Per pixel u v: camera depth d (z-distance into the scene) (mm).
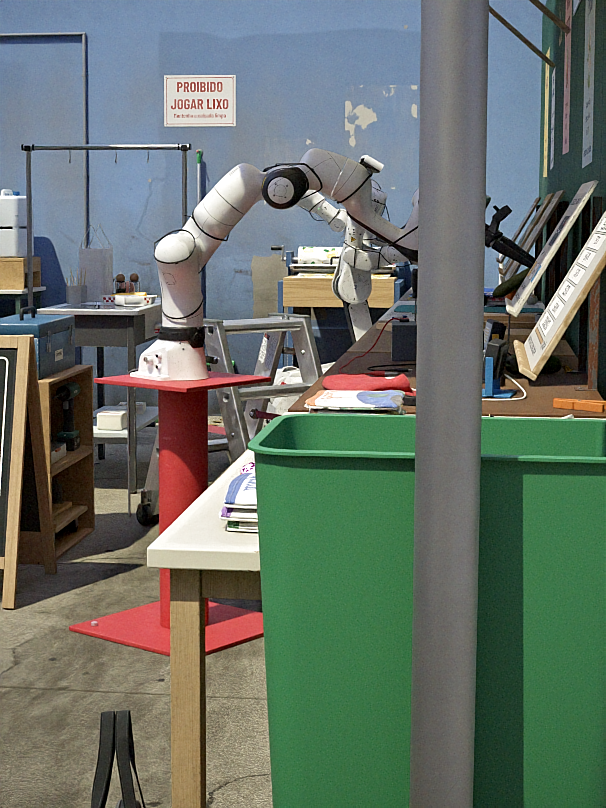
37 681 3684
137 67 8319
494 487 1405
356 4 8134
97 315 6069
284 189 3874
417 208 3941
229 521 1831
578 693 1429
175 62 8290
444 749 1358
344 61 8180
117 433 6120
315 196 7194
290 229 8329
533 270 3508
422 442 1336
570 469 1393
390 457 1406
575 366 3806
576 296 2037
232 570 1724
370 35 8146
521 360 2125
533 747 1443
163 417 4050
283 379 7077
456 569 1338
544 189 7359
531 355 2191
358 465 1417
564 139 5505
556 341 2018
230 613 4275
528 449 1649
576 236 4684
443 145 1293
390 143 8205
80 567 4872
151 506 5547
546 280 5736
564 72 5578
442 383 1318
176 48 8280
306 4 8166
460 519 1333
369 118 8201
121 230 8443
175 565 1731
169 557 1730
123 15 8292
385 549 1427
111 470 6700
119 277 6563
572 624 1418
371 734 1460
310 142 8256
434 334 1316
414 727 1375
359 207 3955
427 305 1318
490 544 1414
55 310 6058
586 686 1426
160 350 4035
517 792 1453
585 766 1440
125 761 2045
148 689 3630
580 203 3228
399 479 1414
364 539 1428
